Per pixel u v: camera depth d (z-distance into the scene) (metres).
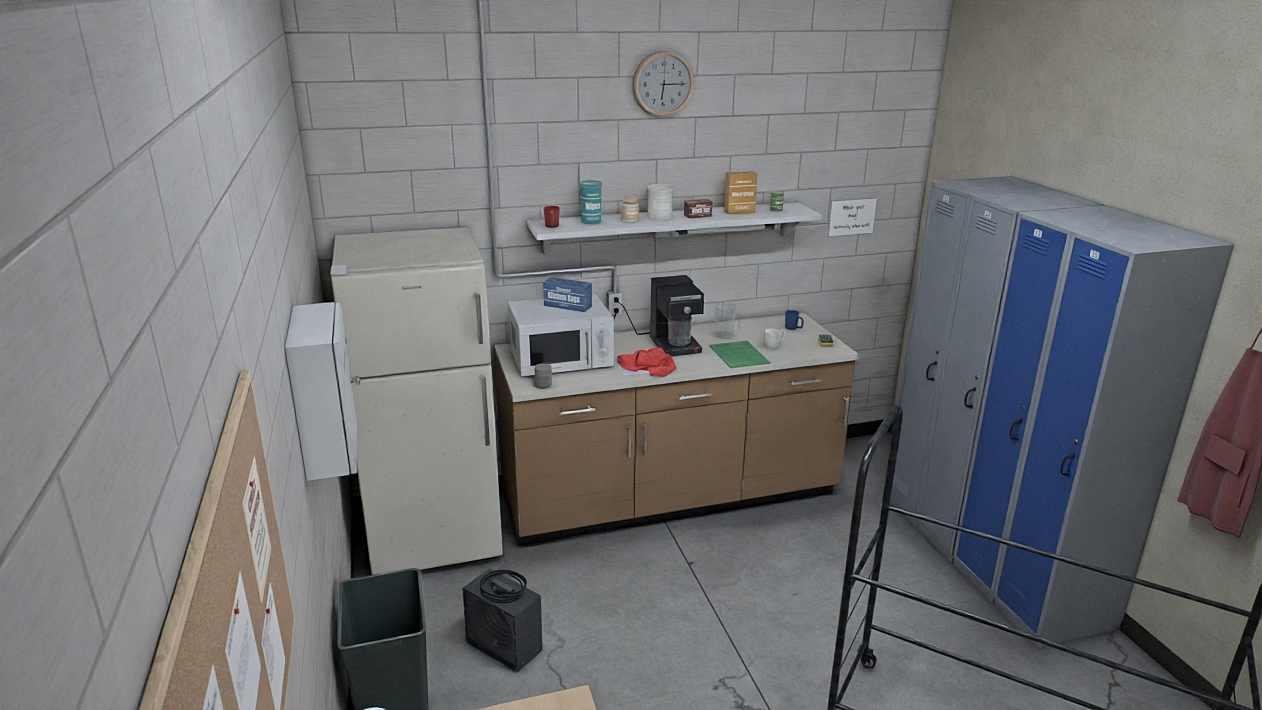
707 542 4.396
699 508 4.606
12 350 0.756
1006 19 4.131
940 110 4.676
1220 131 3.154
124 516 0.996
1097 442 3.337
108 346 1.004
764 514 4.633
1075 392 3.351
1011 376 3.690
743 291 4.786
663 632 3.790
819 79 4.436
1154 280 3.097
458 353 3.733
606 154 4.255
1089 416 3.299
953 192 3.935
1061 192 3.884
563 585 4.072
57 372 0.849
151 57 1.353
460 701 3.419
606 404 4.107
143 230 1.200
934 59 4.586
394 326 3.602
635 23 4.055
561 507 4.257
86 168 0.997
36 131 0.864
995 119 4.272
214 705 1.220
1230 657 3.343
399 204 4.053
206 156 1.694
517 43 3.934
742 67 4.290
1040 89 3.967
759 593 4.038
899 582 4.127
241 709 1.384
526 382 4.052
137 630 1.001
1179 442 3.453
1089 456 3.354
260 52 2.740
